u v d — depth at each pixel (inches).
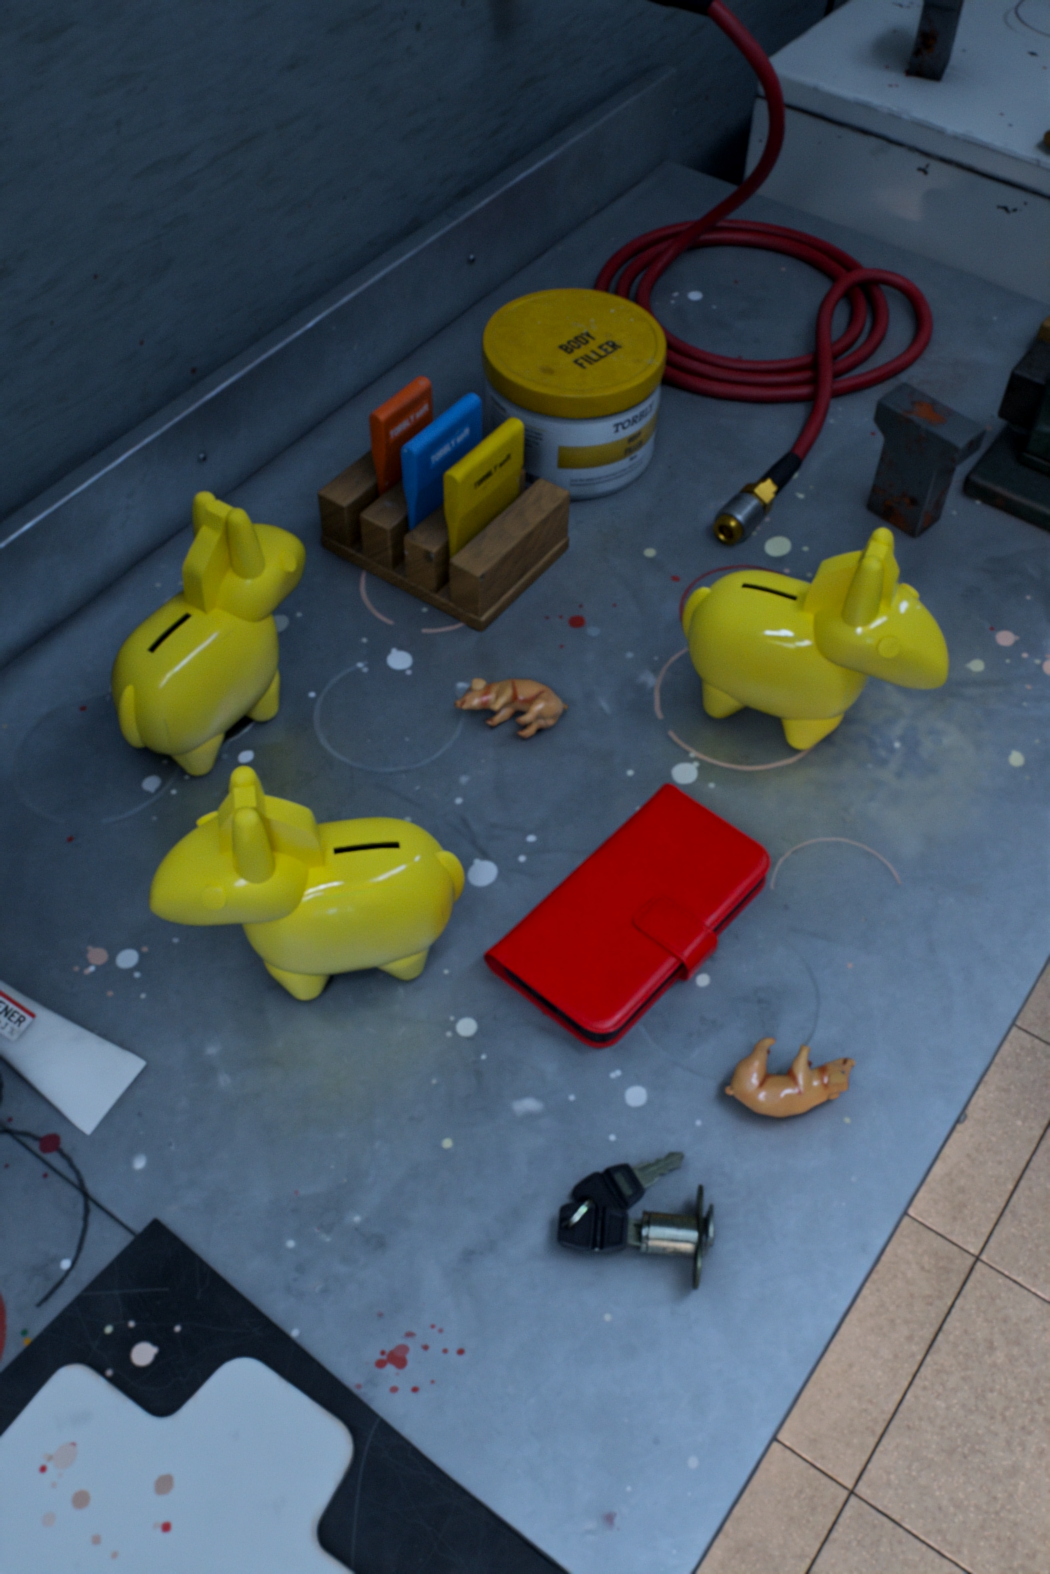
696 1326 25.91
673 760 34.04
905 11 52.25
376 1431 24.53
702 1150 28.02
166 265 34.97
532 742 34.29
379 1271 26.42
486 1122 28.29
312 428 41.37
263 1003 29.82
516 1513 23.91
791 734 33.74
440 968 30.43
